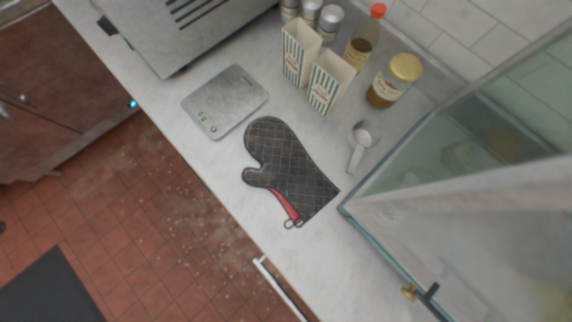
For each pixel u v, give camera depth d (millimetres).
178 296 1261
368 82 672
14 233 1334
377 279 512
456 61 552
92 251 1317
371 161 597
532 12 400
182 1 488
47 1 776
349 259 523
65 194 1410
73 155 1487
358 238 537
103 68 1073
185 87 648
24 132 1031
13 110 938
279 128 564
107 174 1456
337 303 495
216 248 1342
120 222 1370
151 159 1495
